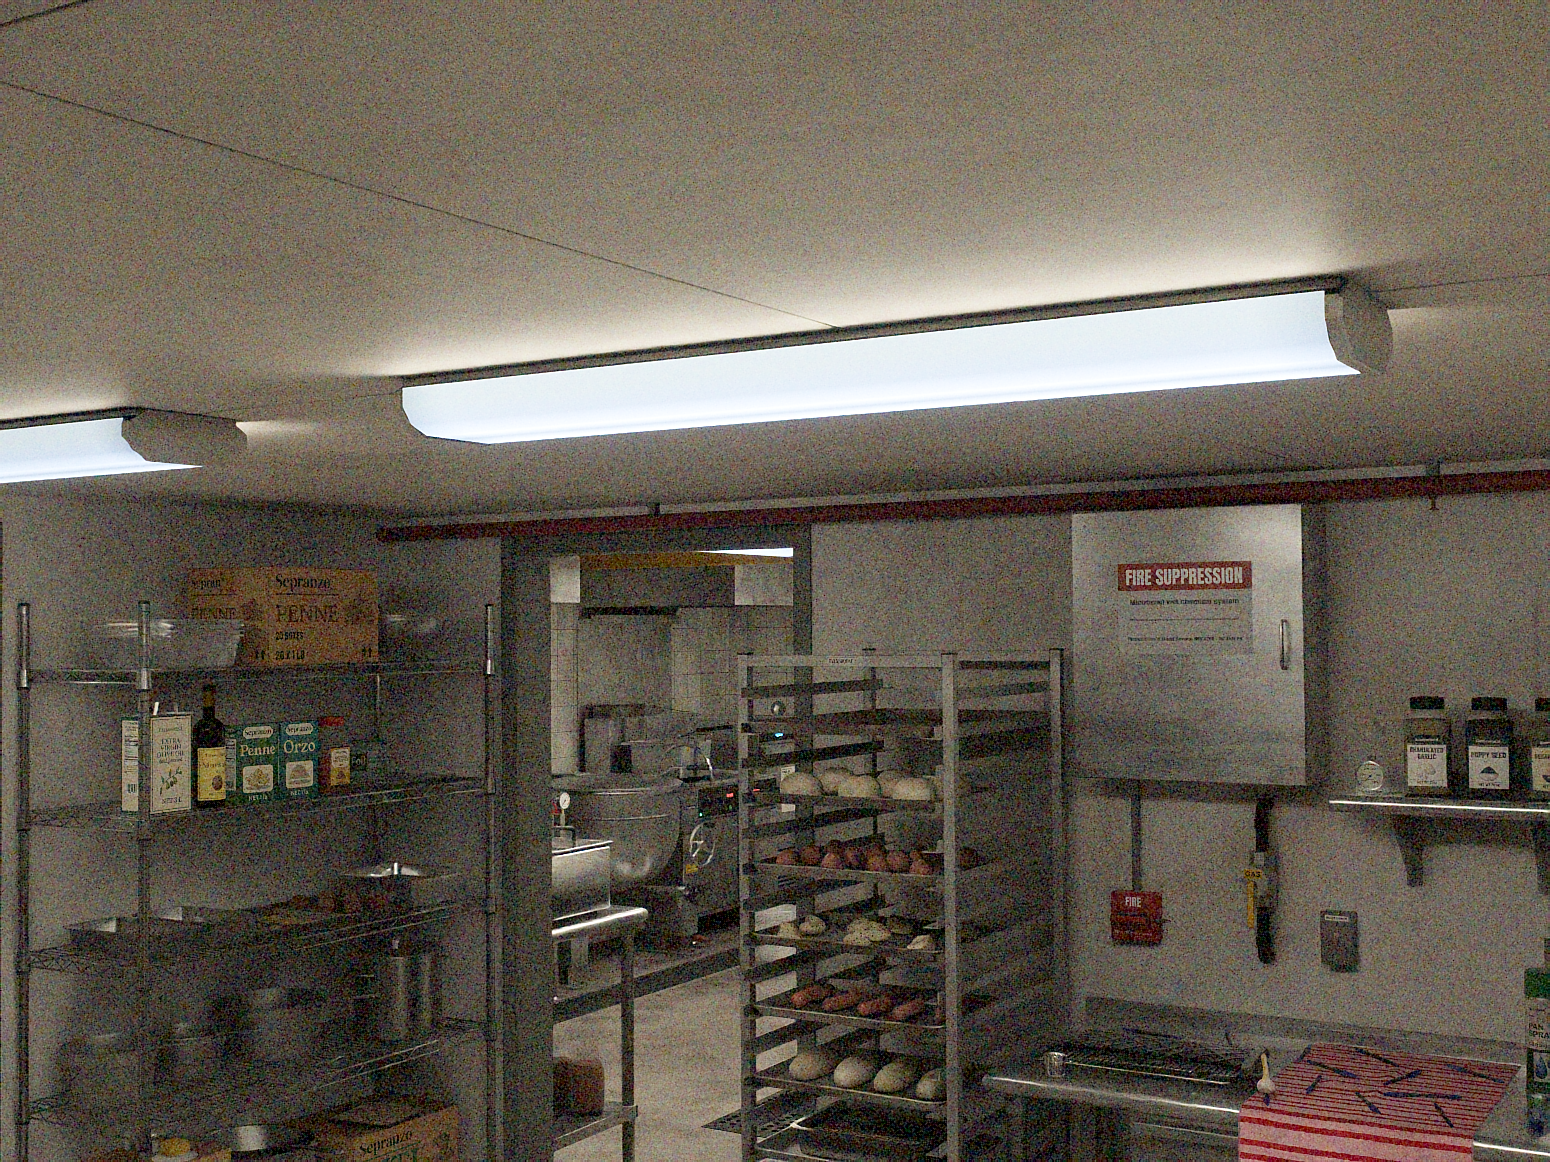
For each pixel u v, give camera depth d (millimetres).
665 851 9107
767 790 3817
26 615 4179
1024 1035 3857
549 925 5107
